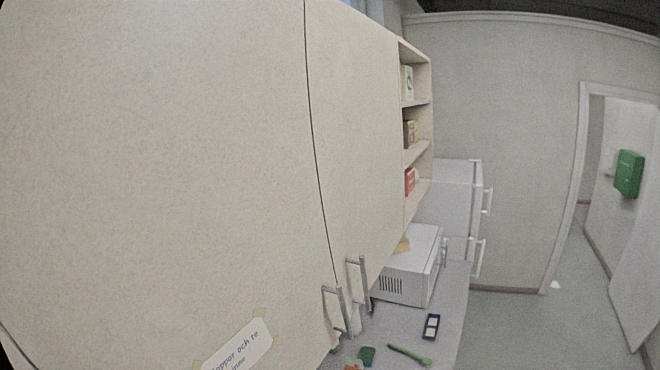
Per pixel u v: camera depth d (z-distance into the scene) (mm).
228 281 226
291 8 279
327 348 424
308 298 370
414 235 1382
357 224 533
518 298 2060
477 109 1799
